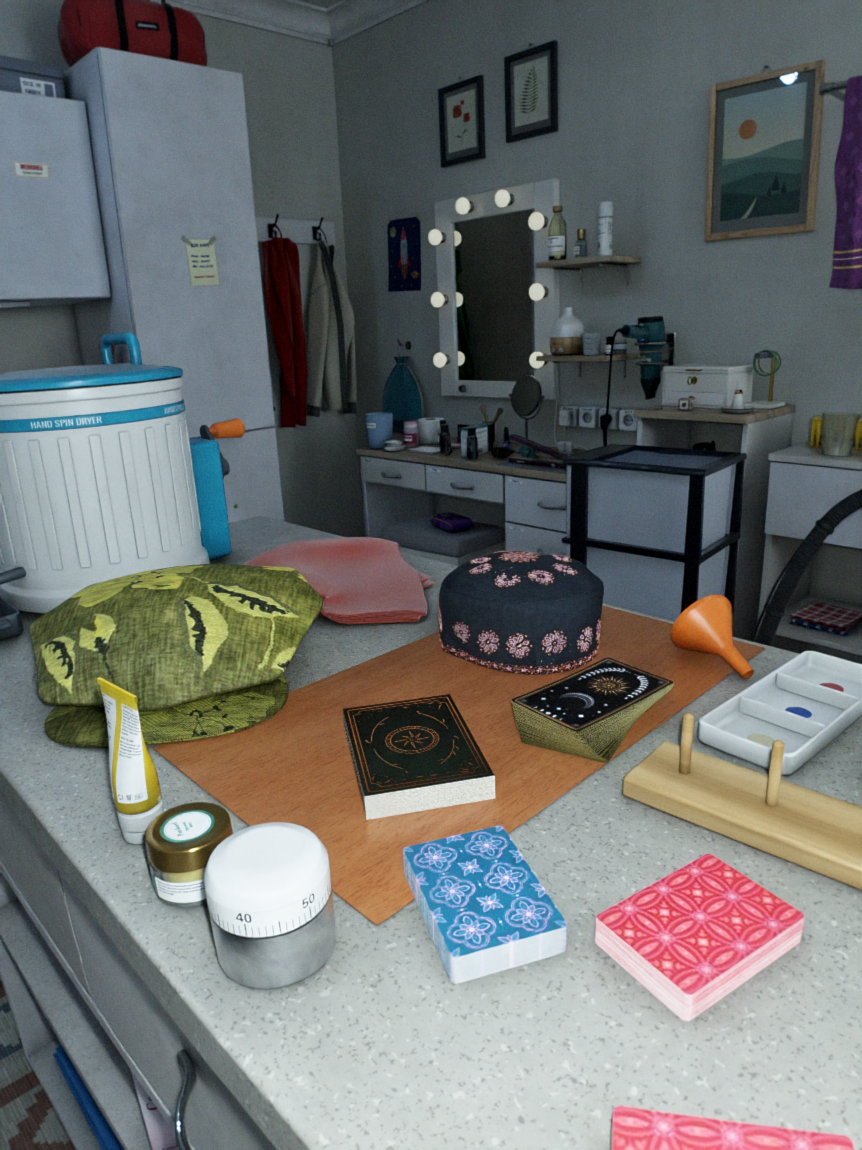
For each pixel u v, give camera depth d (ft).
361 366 12.193
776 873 1.435
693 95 7.492
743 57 7.061
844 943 1.259
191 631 2.172
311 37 10.621
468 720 2.055
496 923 1.275
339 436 12.445
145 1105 2.414
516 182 9.261
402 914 1.383
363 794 1.654
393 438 12.064
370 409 12.292
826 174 6.826
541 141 8.868
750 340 7.724
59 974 3.332
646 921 1.267
